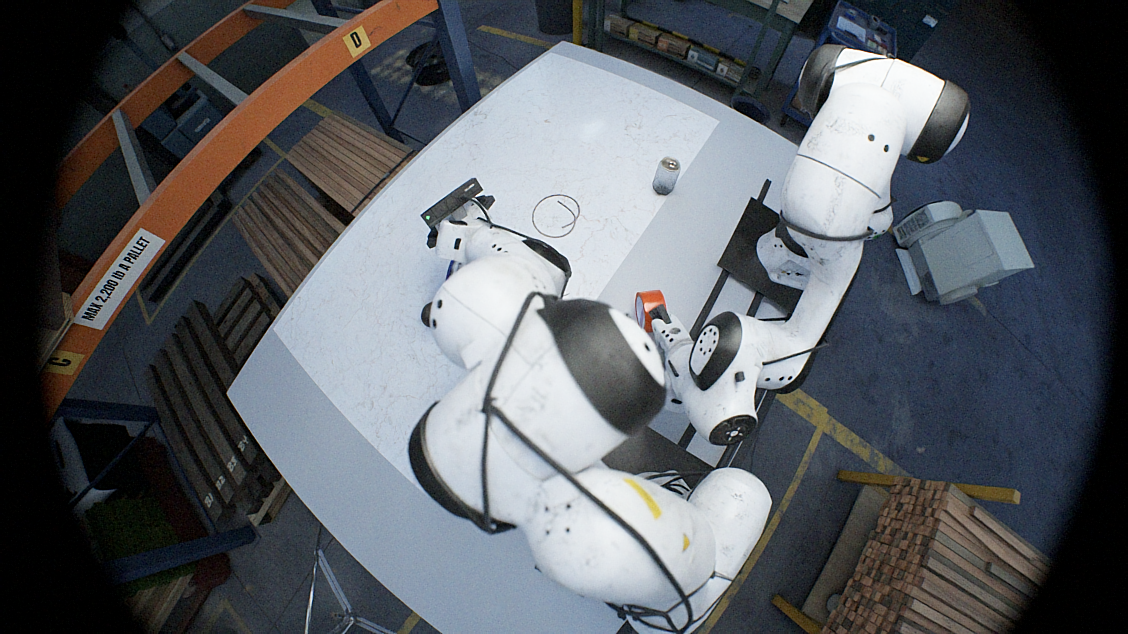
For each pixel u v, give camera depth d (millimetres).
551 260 567
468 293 262
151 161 1899
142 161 570
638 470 705
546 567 187
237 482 1067
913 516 808
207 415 1159
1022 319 1737
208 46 839
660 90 1148
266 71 2424
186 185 533
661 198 968
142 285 1772
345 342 822
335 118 1609
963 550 657
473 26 2776
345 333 830
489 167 1008
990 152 2461
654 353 225
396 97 2390
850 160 261
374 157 1477
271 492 1290
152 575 780
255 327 1408
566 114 1090
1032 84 3475
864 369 1640
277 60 2451
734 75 2107
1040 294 1821
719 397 411
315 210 1403
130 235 459
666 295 868
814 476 1456
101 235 1745
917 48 2194
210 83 638
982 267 1267
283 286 1268
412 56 2349
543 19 2537
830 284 364
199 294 1800
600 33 2321
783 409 1582
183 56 753
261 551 1272
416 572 636
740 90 2081
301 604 1193
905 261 1871
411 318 846
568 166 1006
